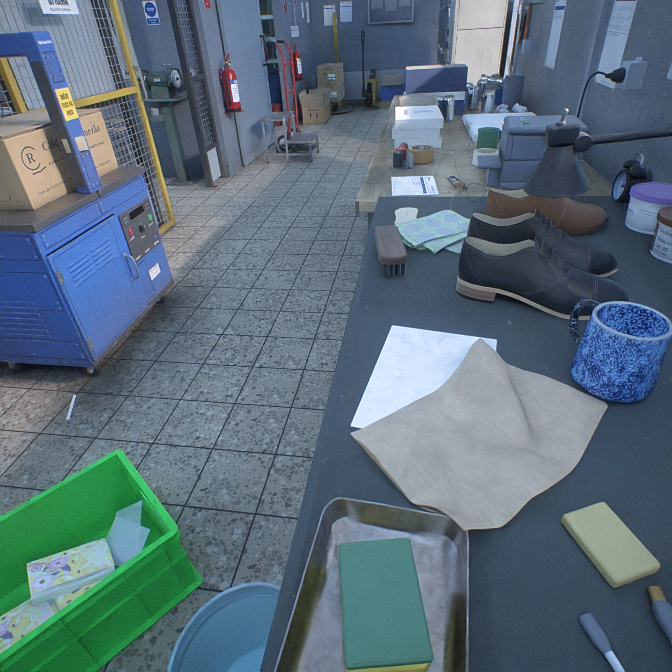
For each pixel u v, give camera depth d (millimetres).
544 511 462
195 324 2472
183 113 4631
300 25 7494
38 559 1327
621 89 1493
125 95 3035
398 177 1606
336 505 453
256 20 5353
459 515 434
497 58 4182
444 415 571
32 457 1740
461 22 4071
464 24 4076
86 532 1410
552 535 440
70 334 1916
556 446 521
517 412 544
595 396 595
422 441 531
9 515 1219
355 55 8434
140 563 1121
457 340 712
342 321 2420
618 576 392
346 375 657
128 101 3087
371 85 8672
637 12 1405
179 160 4697
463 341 709
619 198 1121
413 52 8268
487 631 375
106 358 2253
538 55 2567
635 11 1419
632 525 445
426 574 412
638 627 371
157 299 2487
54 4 2428
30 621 1191
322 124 7246
